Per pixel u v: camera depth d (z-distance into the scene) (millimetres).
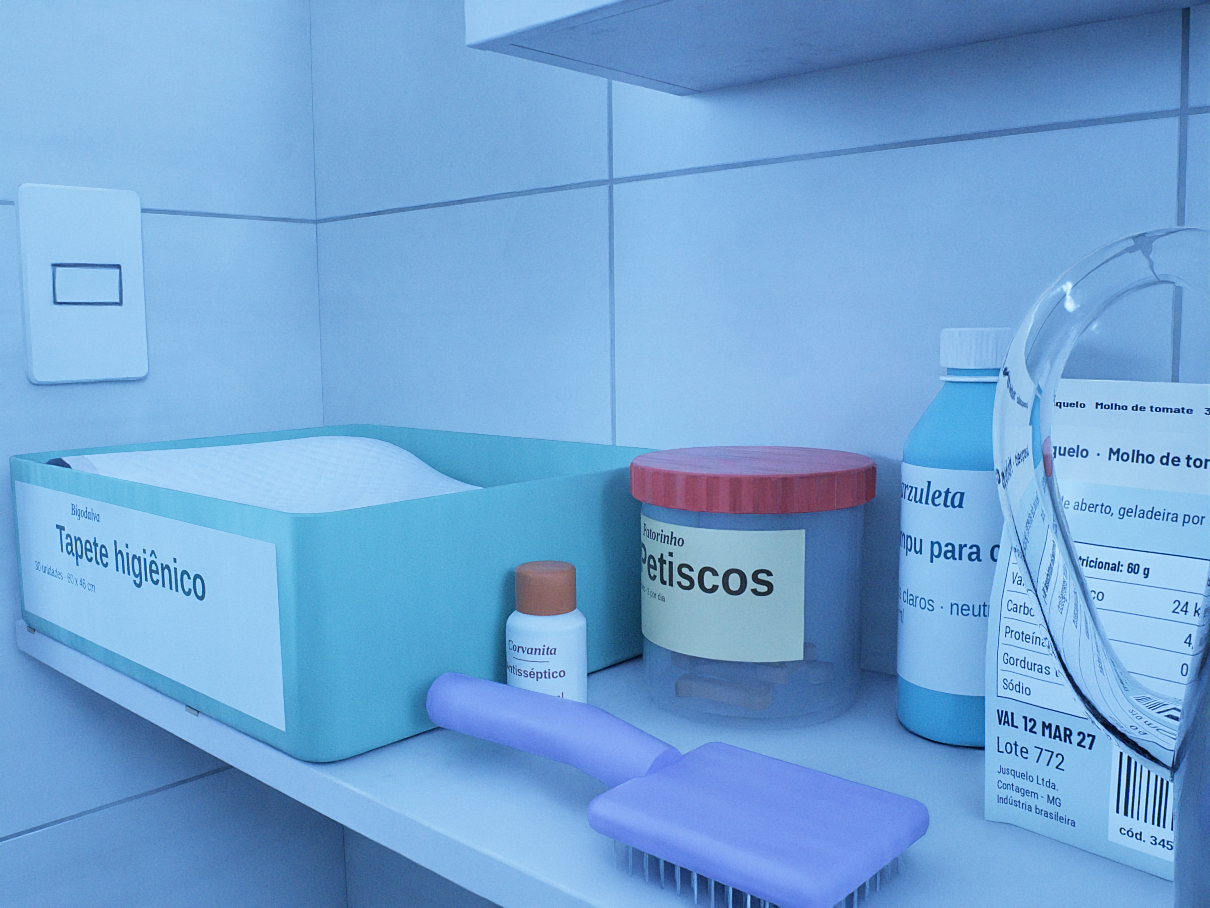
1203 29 401
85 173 679
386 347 763
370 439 716
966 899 312
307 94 794
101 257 682
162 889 750
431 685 421
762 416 555
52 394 674
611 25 433
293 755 420
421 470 692
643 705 481
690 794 332
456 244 703
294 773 424
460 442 713
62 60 662
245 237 766
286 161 786
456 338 711
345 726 416
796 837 303
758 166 543
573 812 374
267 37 767
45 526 571
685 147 572
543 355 658
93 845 711
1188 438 316
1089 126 434
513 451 679
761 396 554
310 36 793
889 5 407
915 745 429
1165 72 412
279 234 786
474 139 682
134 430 715
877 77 494
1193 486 314
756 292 550
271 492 629
